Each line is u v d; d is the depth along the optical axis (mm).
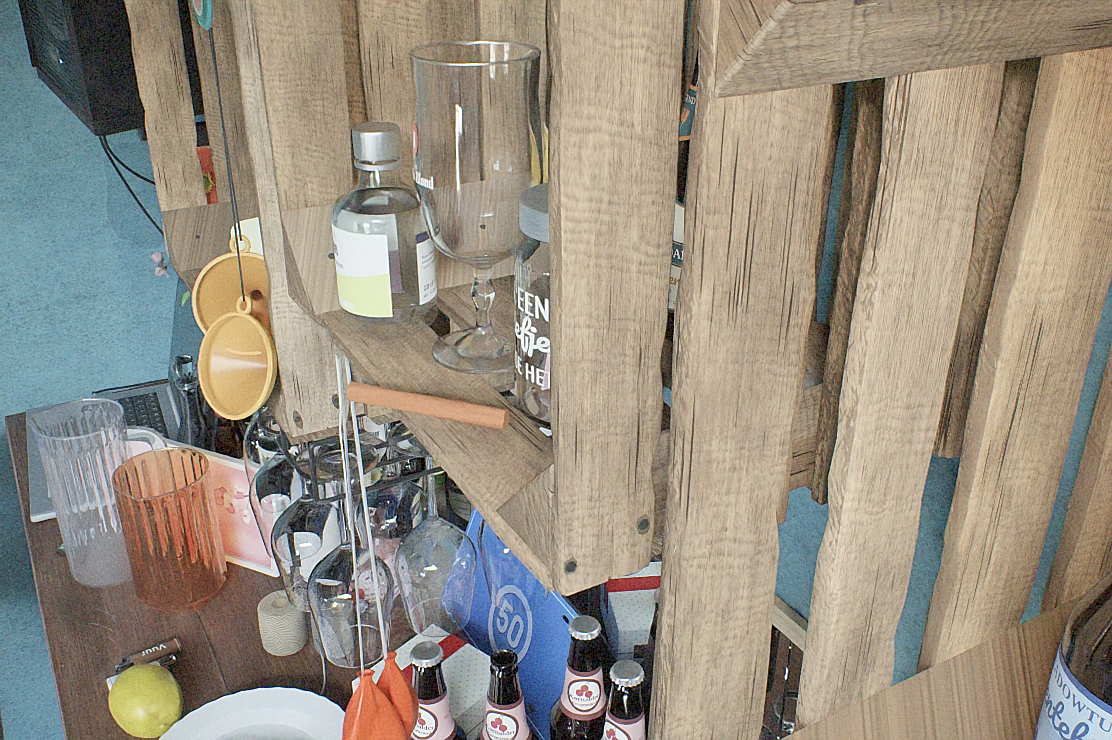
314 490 900
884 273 349
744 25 267
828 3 258
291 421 863
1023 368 411
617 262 392
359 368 644
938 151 339
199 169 1229
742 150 299
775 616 807
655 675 386
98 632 1334
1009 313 395
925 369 381
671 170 388
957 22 296
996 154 481
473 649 1205
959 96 333
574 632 1016
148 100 1172
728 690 399
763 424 349
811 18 263
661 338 418
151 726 1144
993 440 421
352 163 802
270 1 666
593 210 378
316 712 1175
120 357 1916
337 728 1153
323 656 1295
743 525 365
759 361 336
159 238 1867
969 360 526
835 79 303
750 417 344
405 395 579
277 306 817
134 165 1798
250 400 861
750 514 364
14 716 2095
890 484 398
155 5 1138
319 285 714
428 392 604
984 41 316
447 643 1214
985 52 324
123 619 1357
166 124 1192
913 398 384
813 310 707
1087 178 383
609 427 423
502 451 546
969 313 515
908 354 372
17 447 1744
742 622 386
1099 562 509
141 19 1137
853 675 439
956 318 378
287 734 1162
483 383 615
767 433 352
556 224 377
